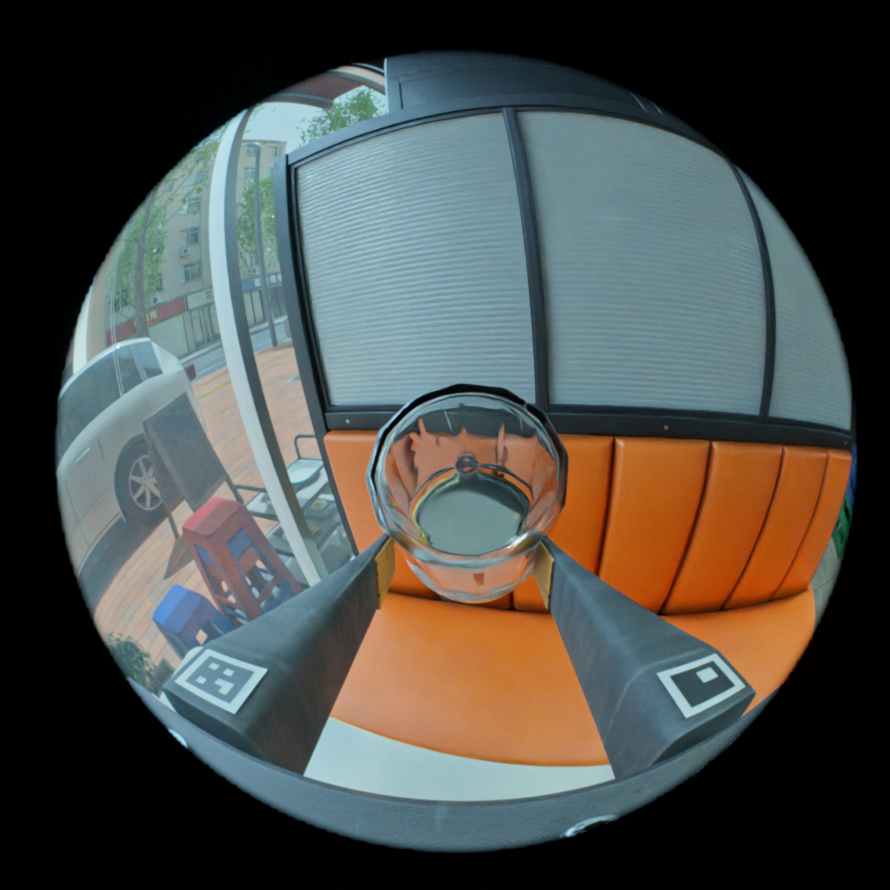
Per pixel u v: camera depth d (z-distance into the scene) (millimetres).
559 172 451
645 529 646
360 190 545
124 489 1756
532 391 654
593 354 591
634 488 621
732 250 408
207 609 908
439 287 608
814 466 461
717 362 519
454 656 726
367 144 490
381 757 301
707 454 564
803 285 345
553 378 632
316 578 1113
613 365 587
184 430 1846
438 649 747
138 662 535
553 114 384
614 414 613
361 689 657
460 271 585
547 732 529
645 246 472
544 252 532
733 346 493
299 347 717
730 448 540
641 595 727
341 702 628
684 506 601
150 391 2011
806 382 444
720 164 299
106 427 1565
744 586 642
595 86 335
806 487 482
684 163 351
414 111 422
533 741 517
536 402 651
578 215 483
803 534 525
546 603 126
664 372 563
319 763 281
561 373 623
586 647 80
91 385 1418
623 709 52
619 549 688
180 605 859
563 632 103
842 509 939
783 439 506
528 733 535
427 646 757
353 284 644
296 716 51
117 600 1278
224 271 676
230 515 1055
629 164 401
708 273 451
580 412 634
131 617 1201
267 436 889
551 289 559
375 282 633
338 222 587
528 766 277
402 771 283
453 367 675
